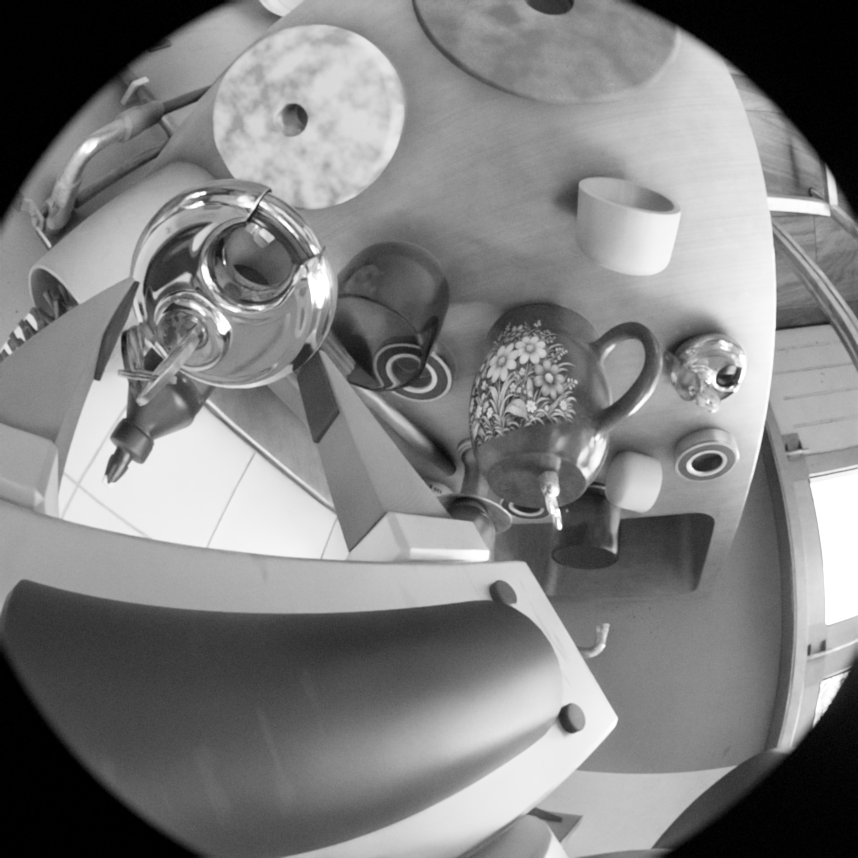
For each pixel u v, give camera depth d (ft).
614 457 1.239
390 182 0.703
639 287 0.742
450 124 0.571
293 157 0.603
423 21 0.344
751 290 0.622
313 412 0.362
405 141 0.619
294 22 0.385
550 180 0.618
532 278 0.815
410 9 0.363
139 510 0.965
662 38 0.246
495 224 0.732
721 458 1.024
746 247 0.553
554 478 0.677
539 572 2.711
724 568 2.337
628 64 0.322
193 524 1.123
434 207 0.733
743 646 1.870
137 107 0.526
